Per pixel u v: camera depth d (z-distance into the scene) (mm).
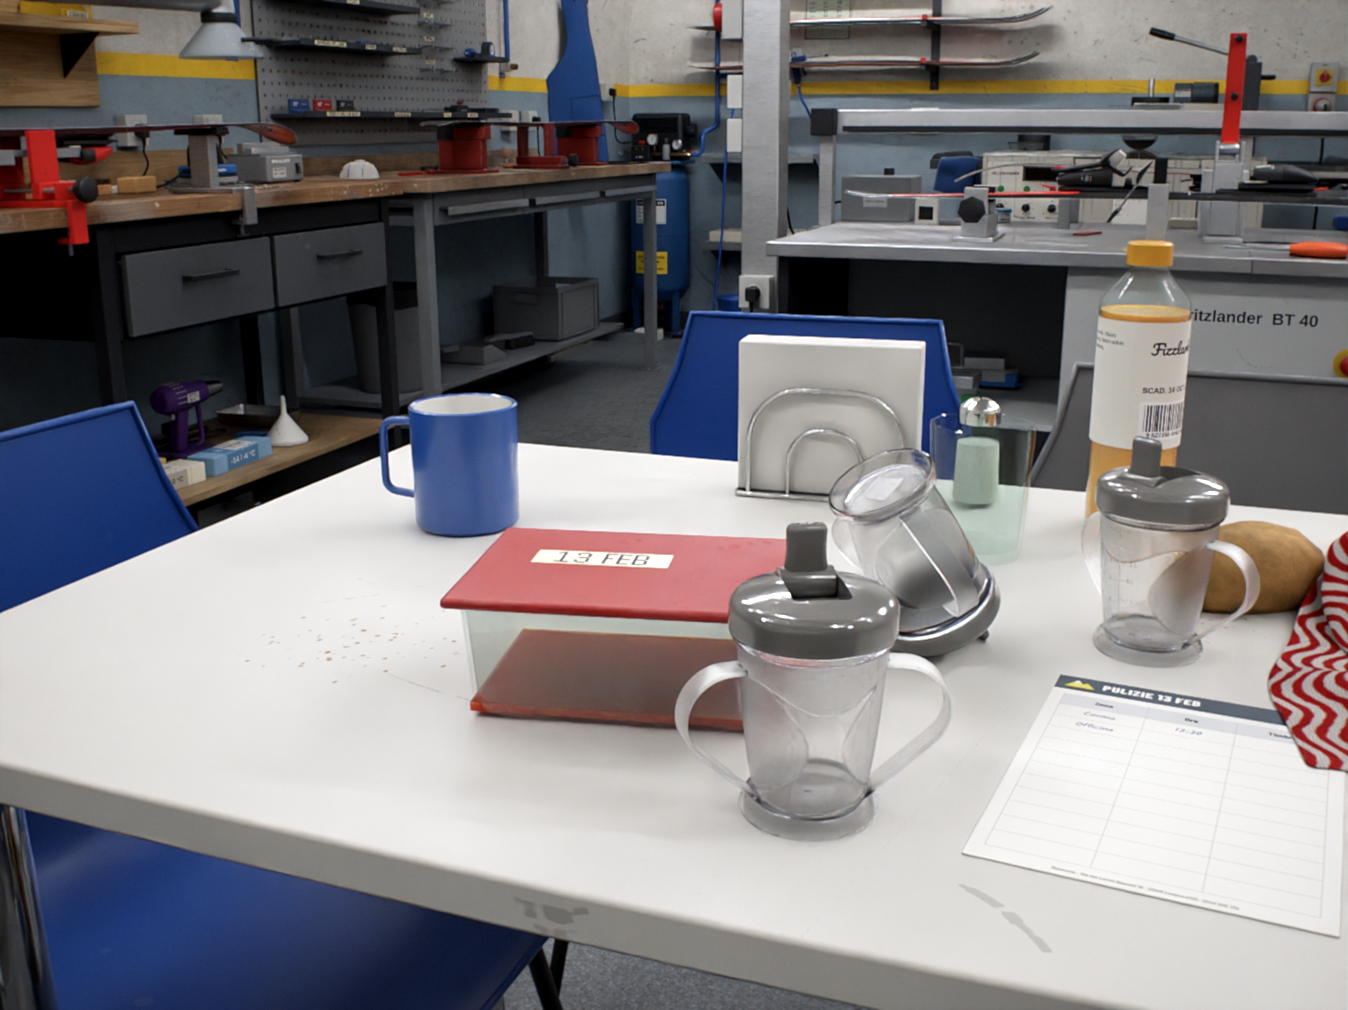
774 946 498
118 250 2849
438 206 4031
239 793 606
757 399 1079
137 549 1189
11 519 1078
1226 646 771
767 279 3434
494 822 581
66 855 1065
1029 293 3241
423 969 943
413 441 985
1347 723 660
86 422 1143
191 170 3181
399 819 583
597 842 564
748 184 3431
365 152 4666
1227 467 1323
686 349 1738
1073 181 2776
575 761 637
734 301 6091
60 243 2671
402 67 4802
